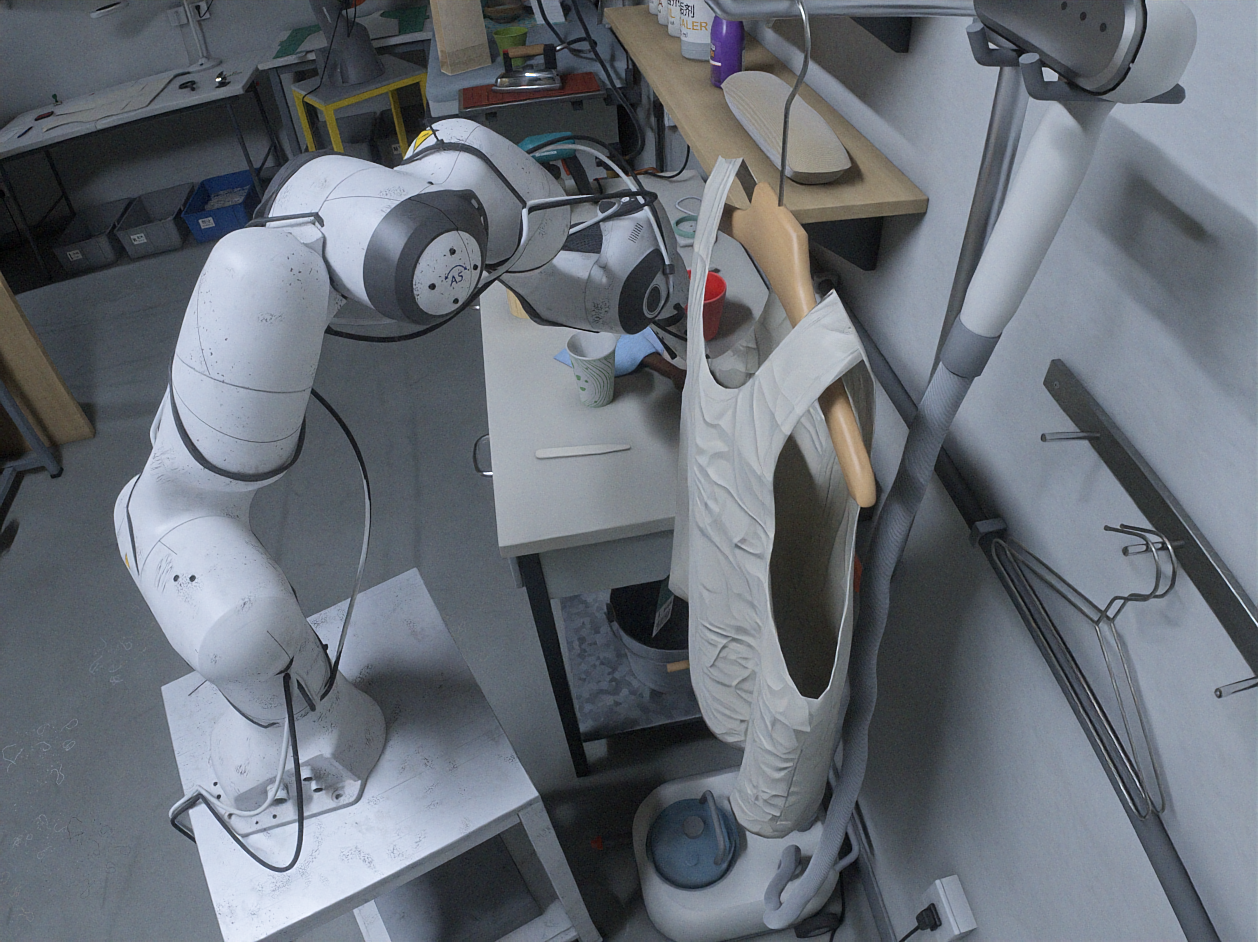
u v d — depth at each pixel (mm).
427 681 937
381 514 2272
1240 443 483
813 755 655
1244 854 503
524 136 2599
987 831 955
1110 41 284
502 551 1081
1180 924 538
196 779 845
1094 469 659
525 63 2403
